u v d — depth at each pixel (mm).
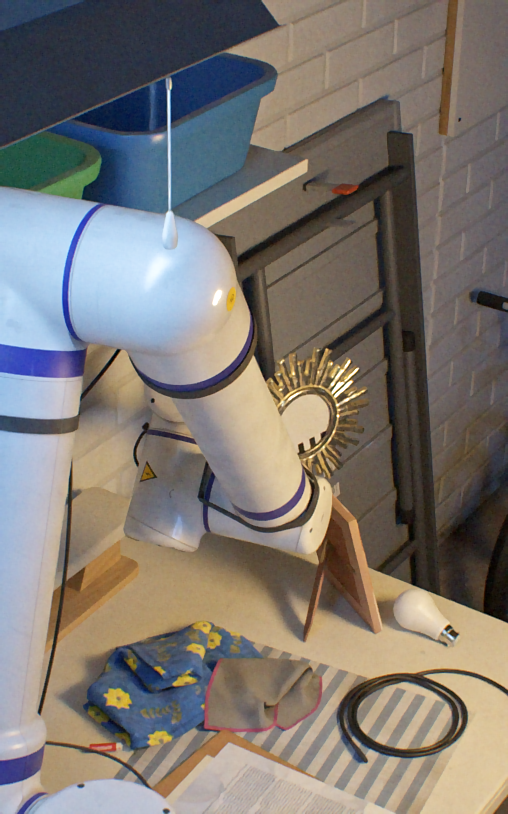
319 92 2745
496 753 2137
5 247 1535
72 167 1893
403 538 3223
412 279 2997
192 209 2069
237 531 2045
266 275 2661
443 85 3108
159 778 2078
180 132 1952
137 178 1970
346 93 2814
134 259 1498
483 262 3545
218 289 1514
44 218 1538
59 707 2196
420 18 2958
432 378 3495
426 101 3077
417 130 3092
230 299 1534
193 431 1767
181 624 2357
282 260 2692
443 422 3629
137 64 1145
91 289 1510
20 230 1536
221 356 1581
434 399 3536
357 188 2668
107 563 2437
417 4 2941
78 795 1639
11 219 1543
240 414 1721
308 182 2717
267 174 2174
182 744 2134
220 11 1227
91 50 1123
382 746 2131
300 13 2620
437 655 2309
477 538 3859
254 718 2156
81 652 2297
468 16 3043
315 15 2651
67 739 2142
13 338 1546
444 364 3536
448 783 2087
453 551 3811
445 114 3132
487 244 3536
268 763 2100
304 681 2227
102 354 2438
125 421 2550
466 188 3357
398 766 2107
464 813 2042
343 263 2854
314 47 2679
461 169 3300
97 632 2337
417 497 3157
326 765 2106
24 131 1052
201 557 2500
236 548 2523
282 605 2401
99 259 1507
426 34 2996
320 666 2277
